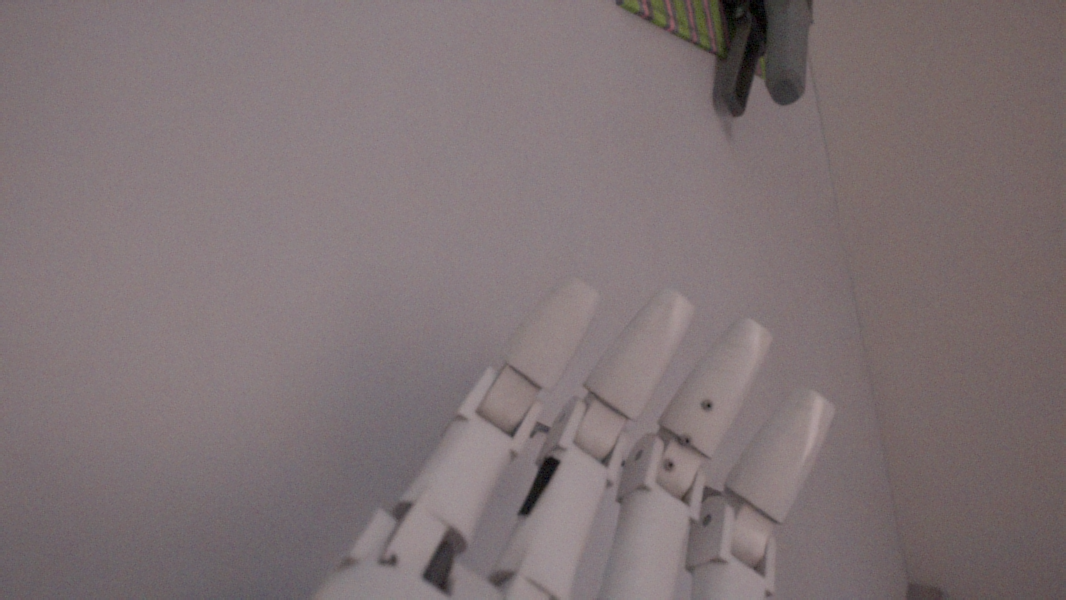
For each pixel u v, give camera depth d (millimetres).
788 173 520
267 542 122
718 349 115
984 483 633
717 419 110
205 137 123
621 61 286
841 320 612
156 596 105
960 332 623
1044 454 592
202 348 117
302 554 127
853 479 553
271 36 139
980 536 645
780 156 506
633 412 106
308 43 147
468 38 196
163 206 115
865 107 646
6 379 93
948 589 678
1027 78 548
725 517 107
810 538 420
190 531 111
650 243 283
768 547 107
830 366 544
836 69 659
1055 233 554
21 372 95
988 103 571
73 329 101
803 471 109
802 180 560
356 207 151
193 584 110
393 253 158
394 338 155
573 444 105
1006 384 603
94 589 98
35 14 103
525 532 86
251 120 132
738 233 389
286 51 141
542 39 232
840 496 505
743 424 347
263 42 137
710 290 335
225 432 118
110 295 106
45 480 95
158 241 113
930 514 676
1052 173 548
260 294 128
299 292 135
